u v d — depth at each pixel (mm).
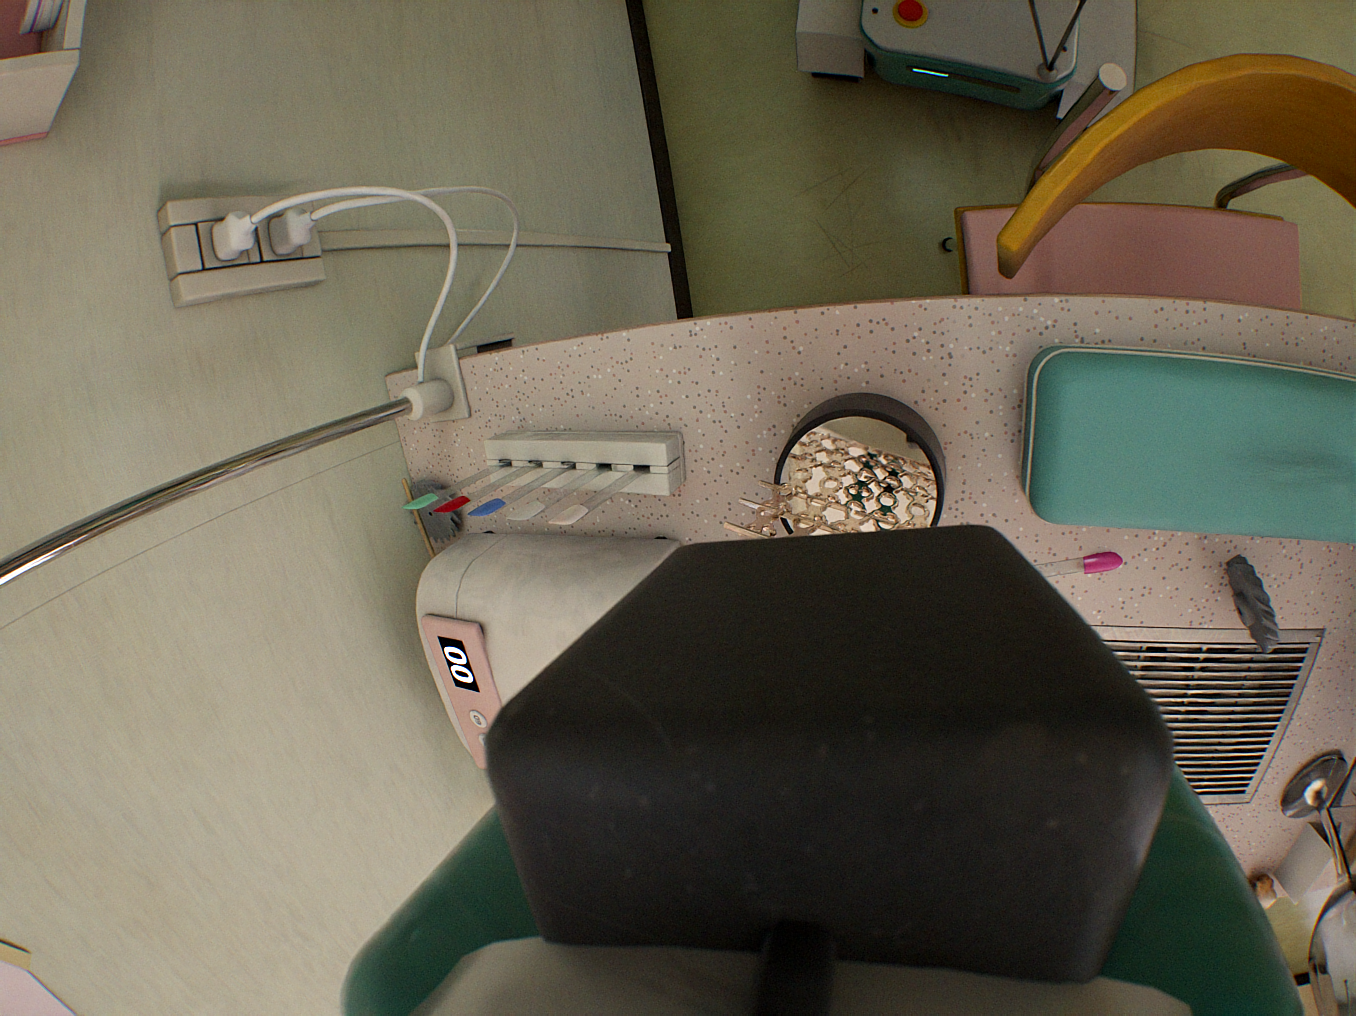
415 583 510
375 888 449
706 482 376
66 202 210
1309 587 216
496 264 586
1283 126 142
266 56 309
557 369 389
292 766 387
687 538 399
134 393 279
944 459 302
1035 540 296
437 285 513
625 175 830
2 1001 130
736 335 328
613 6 763
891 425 277
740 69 835
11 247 185
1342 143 114
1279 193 498
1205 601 256
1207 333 210
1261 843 272
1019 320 257
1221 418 184
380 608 473
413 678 507
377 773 464
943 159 770
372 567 465
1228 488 192
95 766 250
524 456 393
